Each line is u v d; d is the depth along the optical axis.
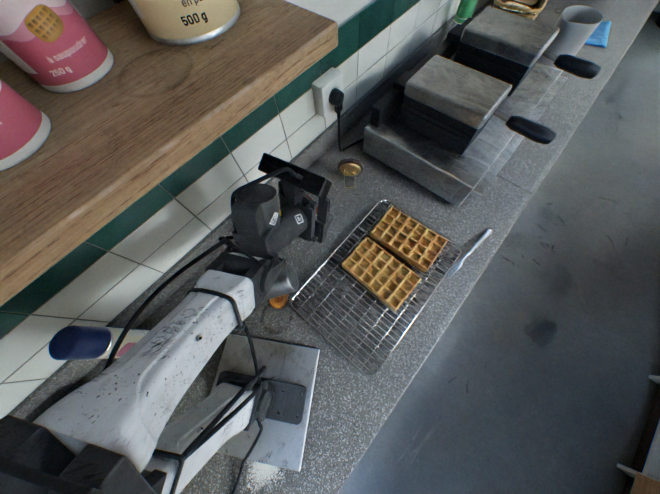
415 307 0.586
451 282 0.605
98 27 0.251
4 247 0.152
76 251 0.400
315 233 0.474
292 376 0.531
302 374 0.532
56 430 0.150
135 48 0.232
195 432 0.266
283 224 0.396
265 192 0.337
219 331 0.260
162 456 0.218
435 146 0.642
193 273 0.646
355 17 0.561
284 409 0.500
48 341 0.456
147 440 0.174
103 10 0.276
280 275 0.544
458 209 0.683
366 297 0.602
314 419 0.509
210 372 0.555
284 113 0.570
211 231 0.619
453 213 0.679
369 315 0.585
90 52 0.201
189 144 0.191
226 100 0.195
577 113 0.798
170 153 0.184
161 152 0.179
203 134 0.195
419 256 0.597
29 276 0.161
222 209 0.601
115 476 0.137
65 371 0.515
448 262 0.625
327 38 0.233
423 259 0.595
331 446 0.489
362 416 0.506
